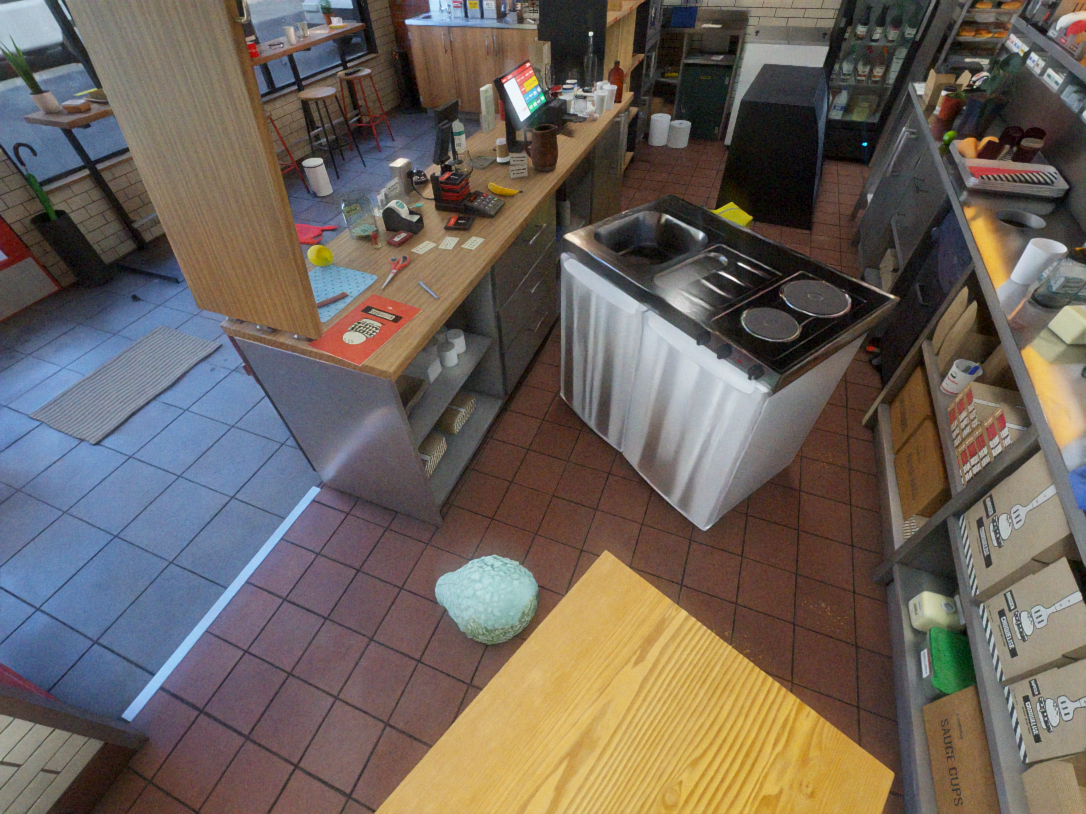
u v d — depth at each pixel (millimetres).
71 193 3353
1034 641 1091
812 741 699
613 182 3271
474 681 1653
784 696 738
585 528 2031
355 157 4993
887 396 2188
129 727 1568
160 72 1097
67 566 1995
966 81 2665
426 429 1772
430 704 1611
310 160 4219
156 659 1737
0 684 1236
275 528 2082
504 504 2123
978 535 1348
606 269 1763
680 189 4212
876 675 1624
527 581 1604
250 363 1668
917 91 2934
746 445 1606
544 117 2613
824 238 3566
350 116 5183
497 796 669
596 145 2703
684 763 687
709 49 4699
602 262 1765
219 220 1289
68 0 1082
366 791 1461
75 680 1699
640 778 677
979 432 1475
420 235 1924
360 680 1668
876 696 1582
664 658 780
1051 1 2430
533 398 2556
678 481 1925
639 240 2114
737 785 668
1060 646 1025
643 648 791
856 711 1556
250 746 1549
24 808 1270
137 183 3706
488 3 4907
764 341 1440
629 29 3601
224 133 1125
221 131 1125
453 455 2165
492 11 4944
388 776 1484
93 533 2096
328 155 5056
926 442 1788
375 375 1426
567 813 654
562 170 2313
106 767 1459
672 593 1834
